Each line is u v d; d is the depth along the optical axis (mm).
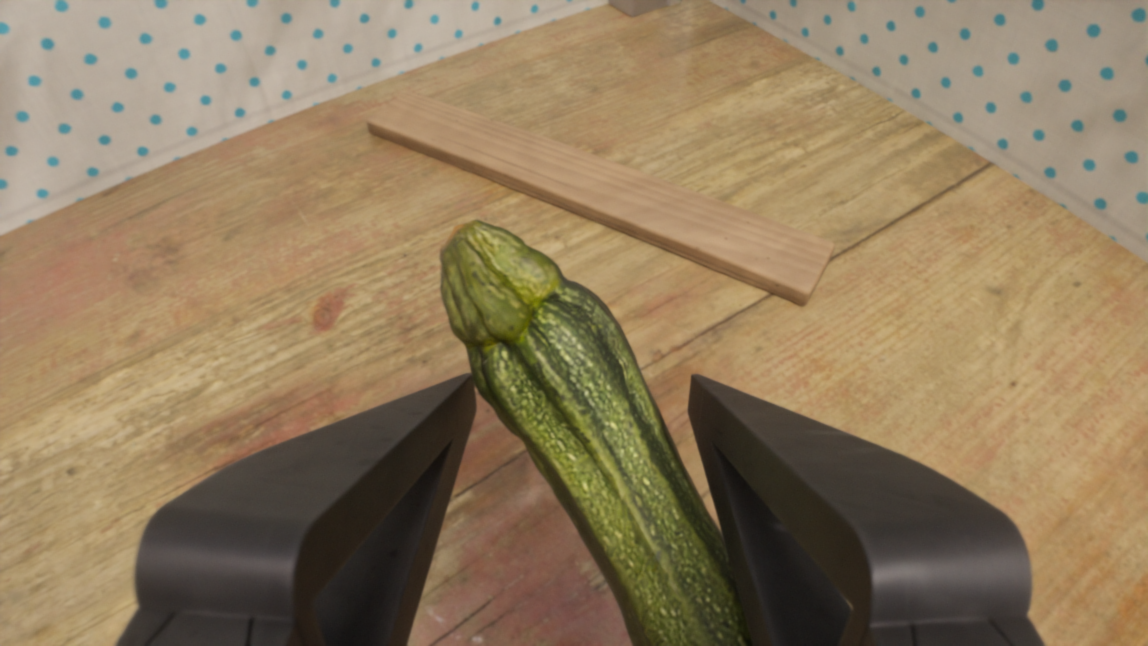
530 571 266
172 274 380
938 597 68
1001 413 307
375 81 507
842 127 456
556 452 129
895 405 312
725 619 117
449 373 330
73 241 402
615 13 570
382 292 366
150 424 314
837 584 76
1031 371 322
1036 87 381
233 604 69
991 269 367
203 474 296
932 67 435
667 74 503
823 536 80
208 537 70
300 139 462
